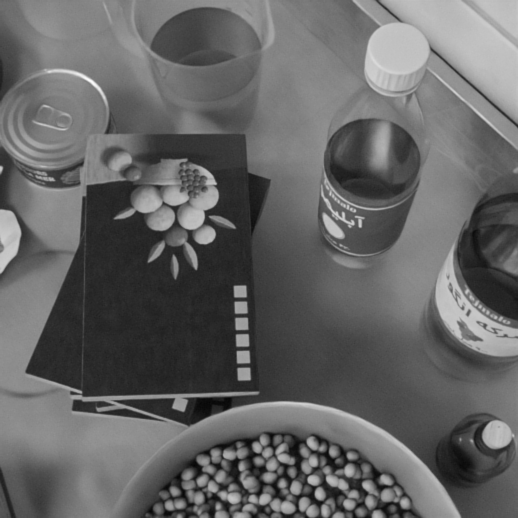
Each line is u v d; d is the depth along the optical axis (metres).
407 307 0.626
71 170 0.638
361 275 0.635
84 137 0.637
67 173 0.640
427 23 0.603
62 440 0.594
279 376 0.608
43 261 0.642
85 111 0.645
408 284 0.632
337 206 0.548
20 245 0.647
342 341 0.617
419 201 0.656
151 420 0.569
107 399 0.509
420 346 0.615
